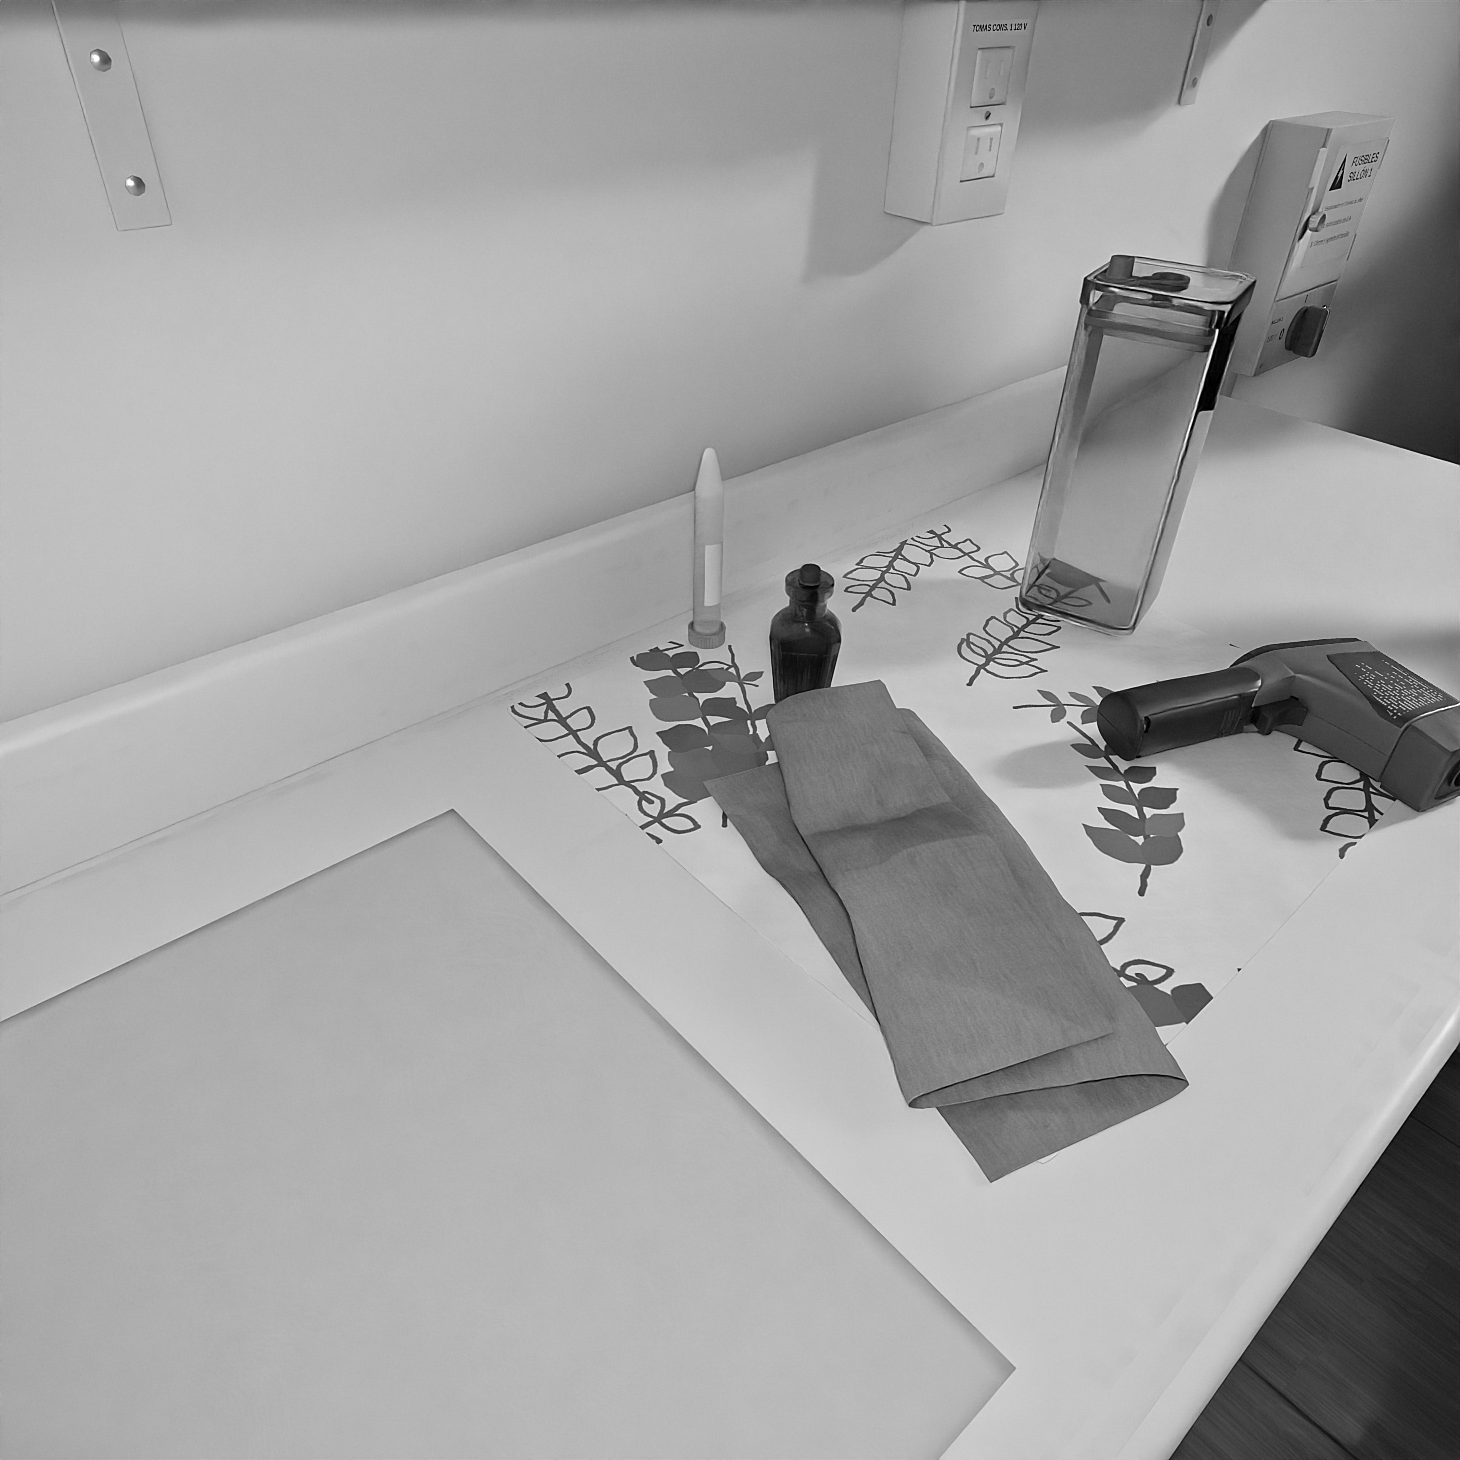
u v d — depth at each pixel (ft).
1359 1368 3.705
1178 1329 1.077
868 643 2.108
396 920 1.490
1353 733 1.779
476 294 1.688
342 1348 1.040
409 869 1.571
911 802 1.668
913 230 2.283
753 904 1.530
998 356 2.702
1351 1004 1.417
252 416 1.545
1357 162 3.135
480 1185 1.179
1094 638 2.143
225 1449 0.969
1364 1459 3.481
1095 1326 1.077
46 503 1.420
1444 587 2.366
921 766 1.706
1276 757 1.843
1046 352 2.838
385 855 1.594
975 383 2.690
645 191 1.805
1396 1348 3.762
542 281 1.755
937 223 2.112
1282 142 3.044
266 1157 1.199
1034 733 1.881
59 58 1.218
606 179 1.746
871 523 2.476
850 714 1.768
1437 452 5.839
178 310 1.418
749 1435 0.989
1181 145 2.811
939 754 1.751
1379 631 2.203
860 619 2.182
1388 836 1.690
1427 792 1.696
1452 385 5.445
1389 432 5.112
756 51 1.823
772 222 2.018
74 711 1.481
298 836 1.624
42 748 1.451
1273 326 3.278
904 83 2.046
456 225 1.615
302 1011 1.361
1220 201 3.076
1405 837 1.689
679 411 2.081
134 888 1.528
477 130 1.571
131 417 1.440
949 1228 1.155
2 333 1.302
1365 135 3.091
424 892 1.535
